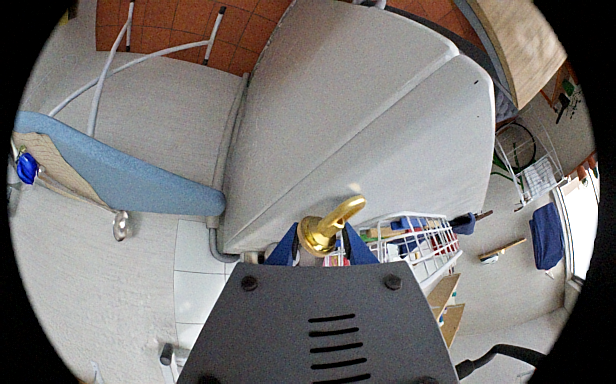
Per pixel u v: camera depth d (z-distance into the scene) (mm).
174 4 321
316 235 107
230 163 576
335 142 89
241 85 725
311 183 102
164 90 509
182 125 515
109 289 193
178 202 255
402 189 97
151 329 220
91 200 187
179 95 548
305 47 165
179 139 490
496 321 731
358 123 76
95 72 269
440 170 77
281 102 189
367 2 369
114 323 155
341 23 102
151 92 467
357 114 77
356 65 82
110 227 261
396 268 52
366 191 94
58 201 136
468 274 1386
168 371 153
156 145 430
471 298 1216
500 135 1211
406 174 78
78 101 212
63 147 64
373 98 69
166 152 446
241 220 252
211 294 364
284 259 91
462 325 1143
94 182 150
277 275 55
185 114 537
